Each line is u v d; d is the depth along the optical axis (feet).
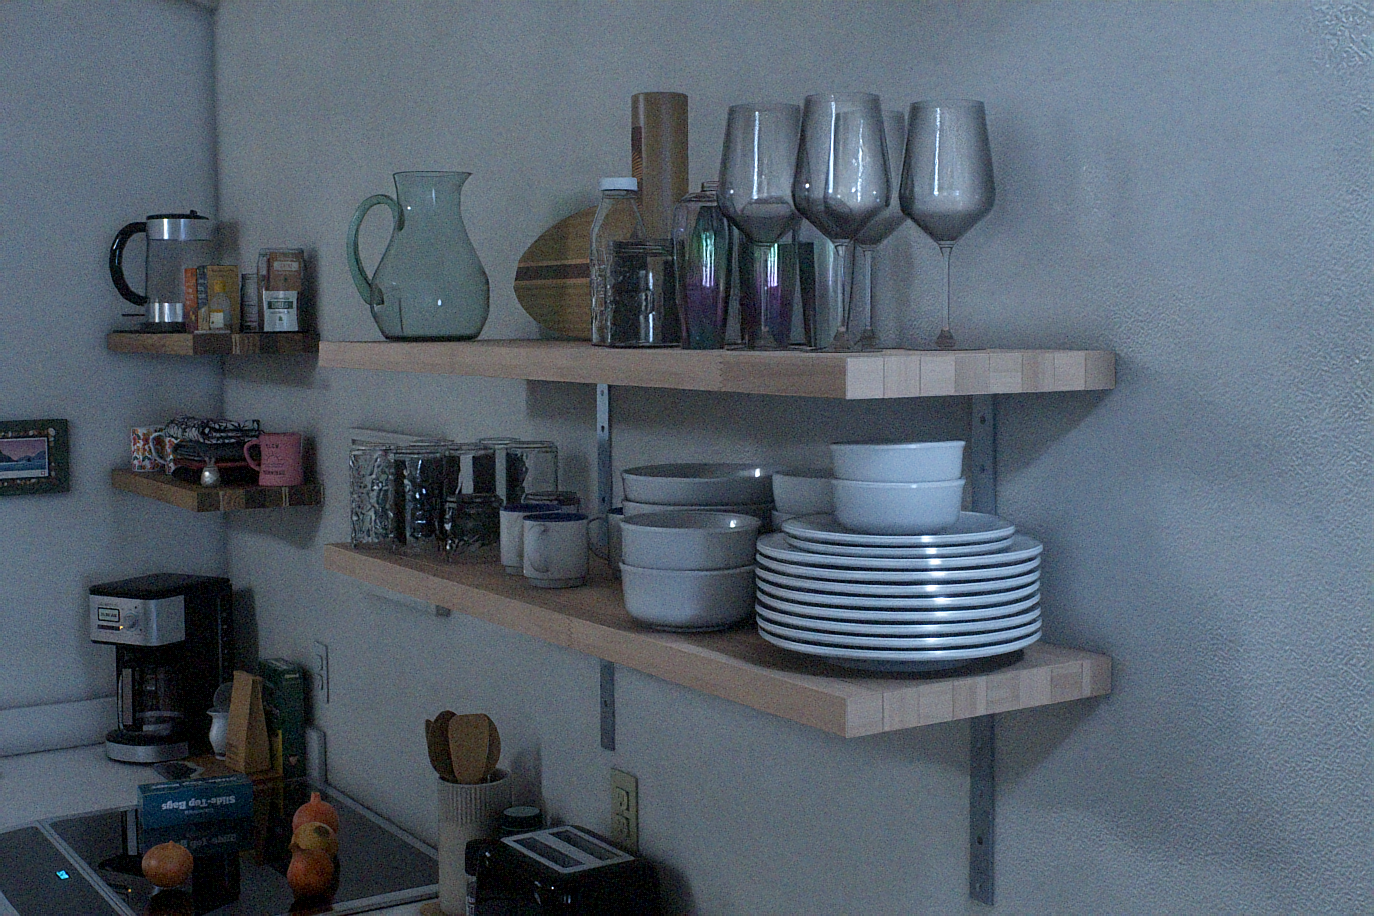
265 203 12.070
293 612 11.991
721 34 7.316
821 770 6.973
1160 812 5.484
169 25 12.658
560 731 8.811
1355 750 4.871
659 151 6.921
